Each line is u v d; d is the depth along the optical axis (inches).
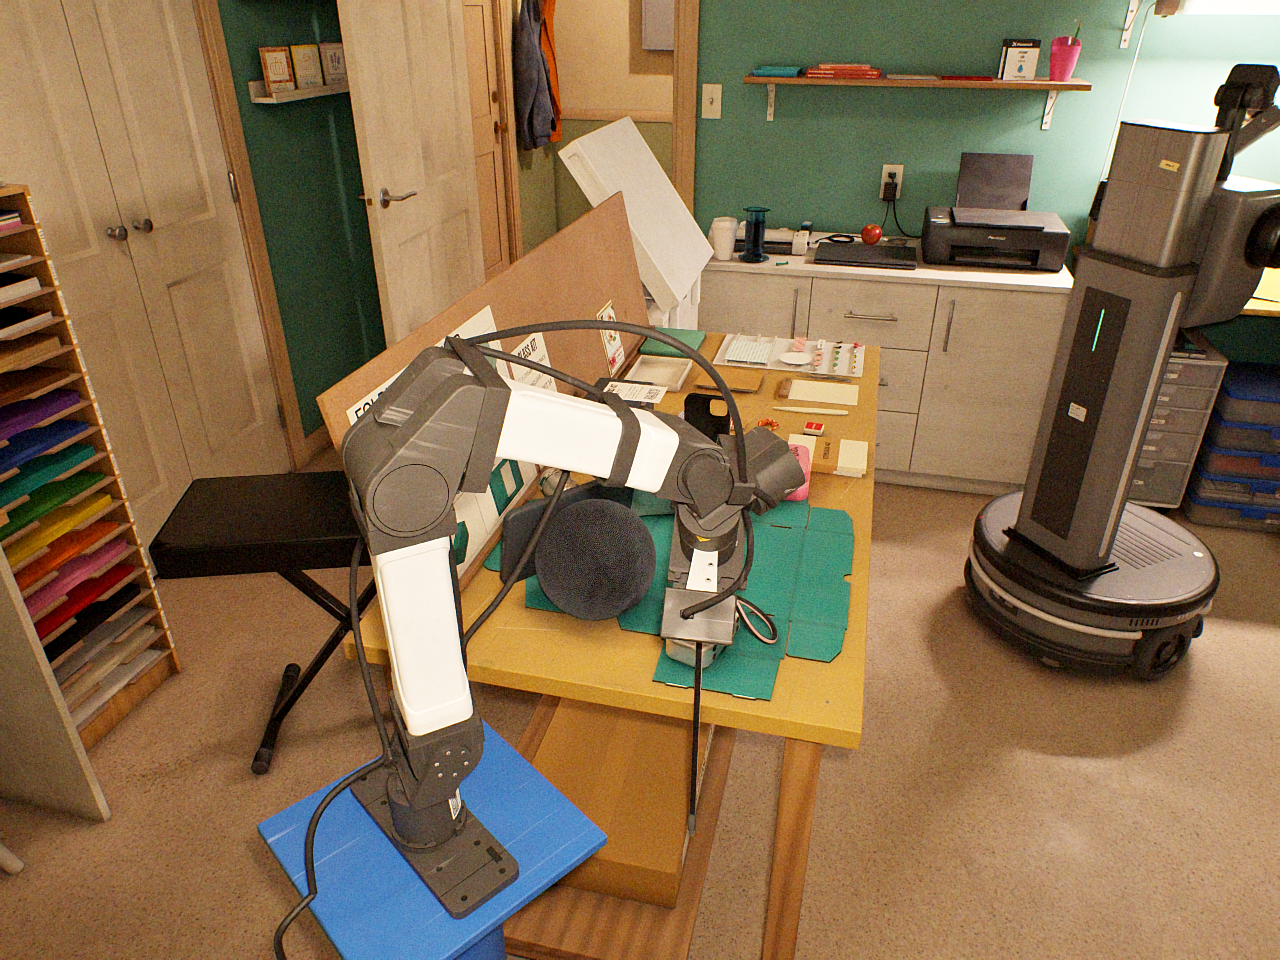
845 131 123.61
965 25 114.33
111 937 64.11
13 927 64.78
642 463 28.68
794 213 130.42
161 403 101.38
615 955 53.94
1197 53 109.72
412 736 28.94
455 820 31.85
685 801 59.88
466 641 31.20
